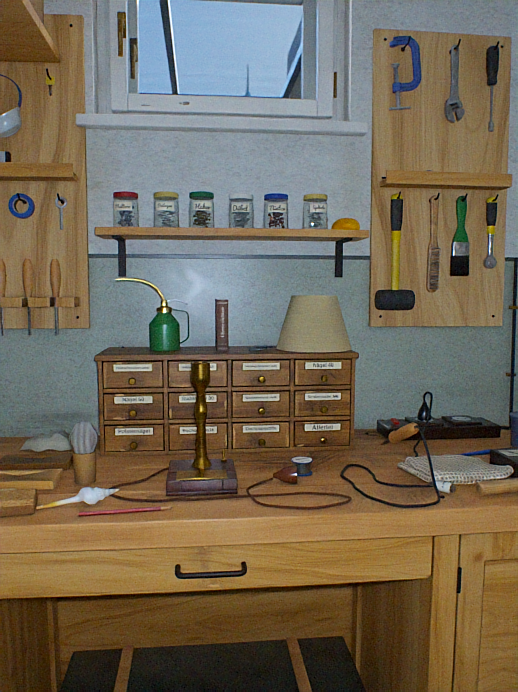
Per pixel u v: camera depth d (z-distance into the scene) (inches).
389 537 40.07
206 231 55.63
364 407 64.24
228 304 61.56
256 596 63.60
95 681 53.65
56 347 60.17
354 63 60.44
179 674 54.79
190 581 40.13
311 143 60.82
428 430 59.34
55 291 57.34
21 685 50.27
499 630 42.92
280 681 53.82
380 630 56.28
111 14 59.17
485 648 42.96
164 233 55.24
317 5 61.59
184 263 60.66
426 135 61.22
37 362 60.12
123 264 59.58
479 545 42.21
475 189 62.14
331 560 41.04
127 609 62.24
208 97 61.01
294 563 40.78
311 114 62.29
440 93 60.93
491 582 42.44
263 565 40.56
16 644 49.22
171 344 56.01
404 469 48.98
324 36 61.59
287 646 59.29
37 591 39.09
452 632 42.62
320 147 60.96
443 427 59.55
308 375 54.64
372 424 64.54
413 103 60.74
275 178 60.80
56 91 56.99
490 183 60.04
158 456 53.54
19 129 56.99
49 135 57.35
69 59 56.81
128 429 53.35
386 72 60.13
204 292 61.18
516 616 42.95
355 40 60.21
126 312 60.55
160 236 56.45
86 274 59.07
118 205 55.80
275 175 60.77
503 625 42.92
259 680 53.96
